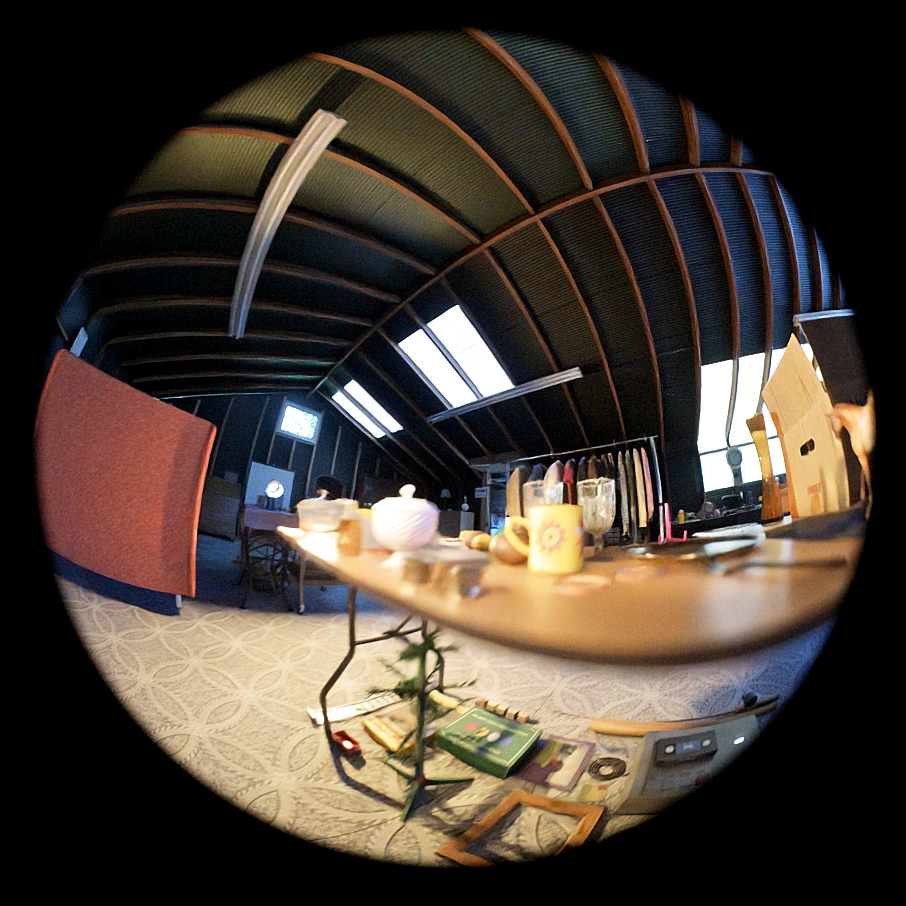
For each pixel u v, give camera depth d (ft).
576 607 0.518
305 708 1.505
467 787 0.717
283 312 6.910
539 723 1.648
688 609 0.311
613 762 0.634
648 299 5.854
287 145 1.561
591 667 0.273
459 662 3.451
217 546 7.629
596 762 0.732
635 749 0.681
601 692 1.996
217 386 9.946
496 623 0.456
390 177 3.327
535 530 1.140
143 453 1.980
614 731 1.070
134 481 1.756
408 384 13.034
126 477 1.604
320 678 2.265
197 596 2.924
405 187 3.681
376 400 14.312
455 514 16.443
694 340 5.832
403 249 6.280
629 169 2.690
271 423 14.172
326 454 17.129
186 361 6.807
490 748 1.154
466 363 10.850
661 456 10.329
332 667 2.661
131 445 1.748
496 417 12.660
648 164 2.071
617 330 7.269
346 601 6.125
